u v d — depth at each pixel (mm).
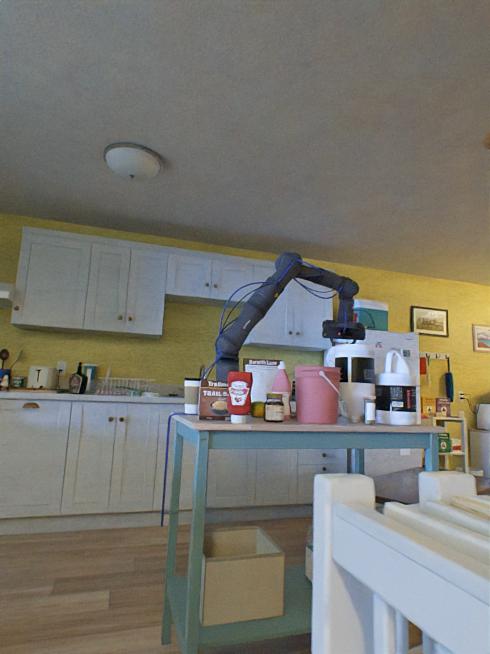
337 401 1453
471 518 371
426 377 4382
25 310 3017
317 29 1539
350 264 4295
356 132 2133
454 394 4511
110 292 3223
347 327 1822
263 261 3638
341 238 3590
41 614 1738
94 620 1710
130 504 2812
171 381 3582
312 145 2261
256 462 3126
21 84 1889
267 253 4042
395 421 1513
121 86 1875
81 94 1938
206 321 3754
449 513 394
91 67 1770
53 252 3133
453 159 2337
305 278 1751
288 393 1574
